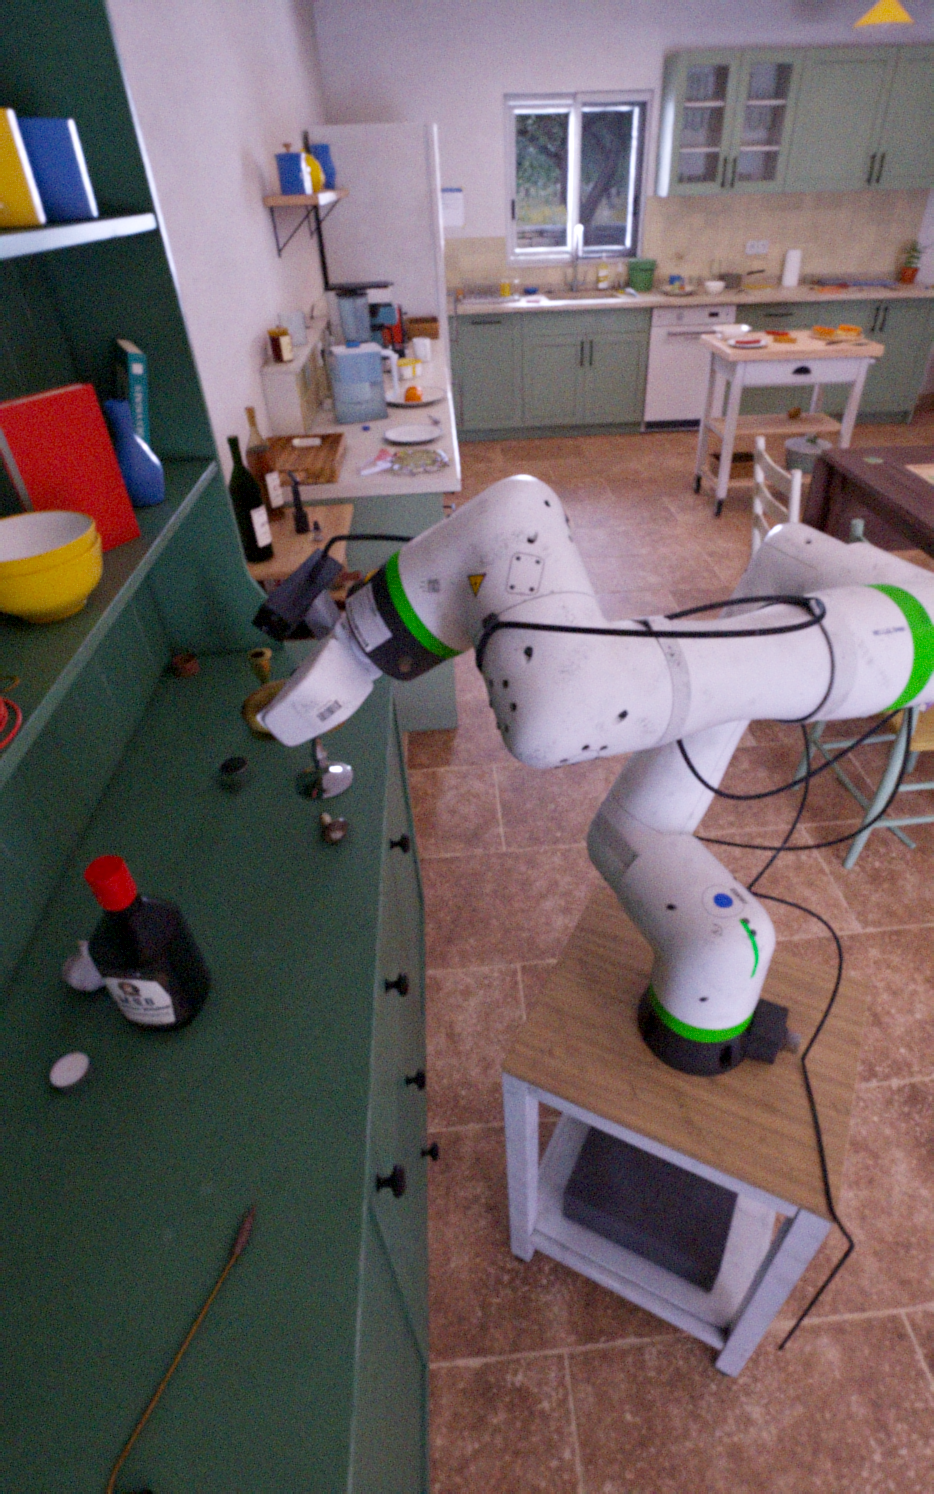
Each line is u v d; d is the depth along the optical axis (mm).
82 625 802
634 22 4619
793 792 2426
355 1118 752
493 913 2069
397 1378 925
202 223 1957
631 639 557
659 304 5034
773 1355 1281
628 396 5447
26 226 766
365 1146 729
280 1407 574
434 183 3840
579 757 556
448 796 2456
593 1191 1269
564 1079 965
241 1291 635
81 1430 567
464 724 2767
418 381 3223
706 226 5309
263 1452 554
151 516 1056
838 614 639
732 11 4627
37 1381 590
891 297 5122
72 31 932
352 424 2699
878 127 4775
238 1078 788
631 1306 1343
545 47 4655
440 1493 1158
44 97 967
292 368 2486
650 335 5197
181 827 1095
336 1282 639
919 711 1999
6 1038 830
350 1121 749
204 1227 675
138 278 1096
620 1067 975
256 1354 601
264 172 2767
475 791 2472
